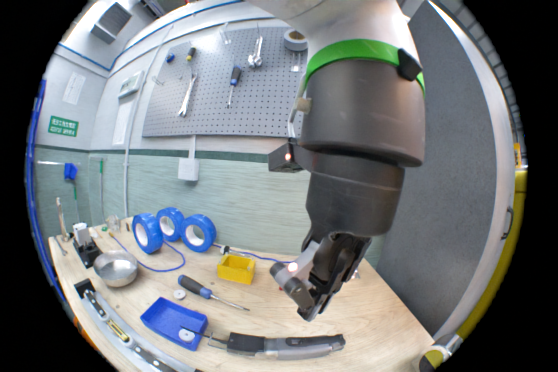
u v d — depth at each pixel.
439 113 0.246
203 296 0.256
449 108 0.201
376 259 0.524
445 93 0.202
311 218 0.099
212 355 0.112
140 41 0.690
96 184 0.701
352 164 0.078
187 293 0.256
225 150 0.585
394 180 0.071
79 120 0.519
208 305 0.239
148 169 0.624
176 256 0.399
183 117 0.555
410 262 0.314
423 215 0.314
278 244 0.563
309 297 0.085
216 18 0.610
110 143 0.674
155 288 0.227
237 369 0.093
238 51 0.563
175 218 0.478
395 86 0.054
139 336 0.073
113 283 0.143
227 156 0.584
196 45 0.588
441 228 0.227
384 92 0.057
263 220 0.569
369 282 0.334
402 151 0.057
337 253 0.093
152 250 0.344
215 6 0.578
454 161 0.206
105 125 0.693
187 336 0.130
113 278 0.164
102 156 0.688
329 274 0.095
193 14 0.602
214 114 0.566
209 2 0.626
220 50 0.572
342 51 0.064
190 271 0.347
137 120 0.641
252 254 0.511
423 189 0.331
